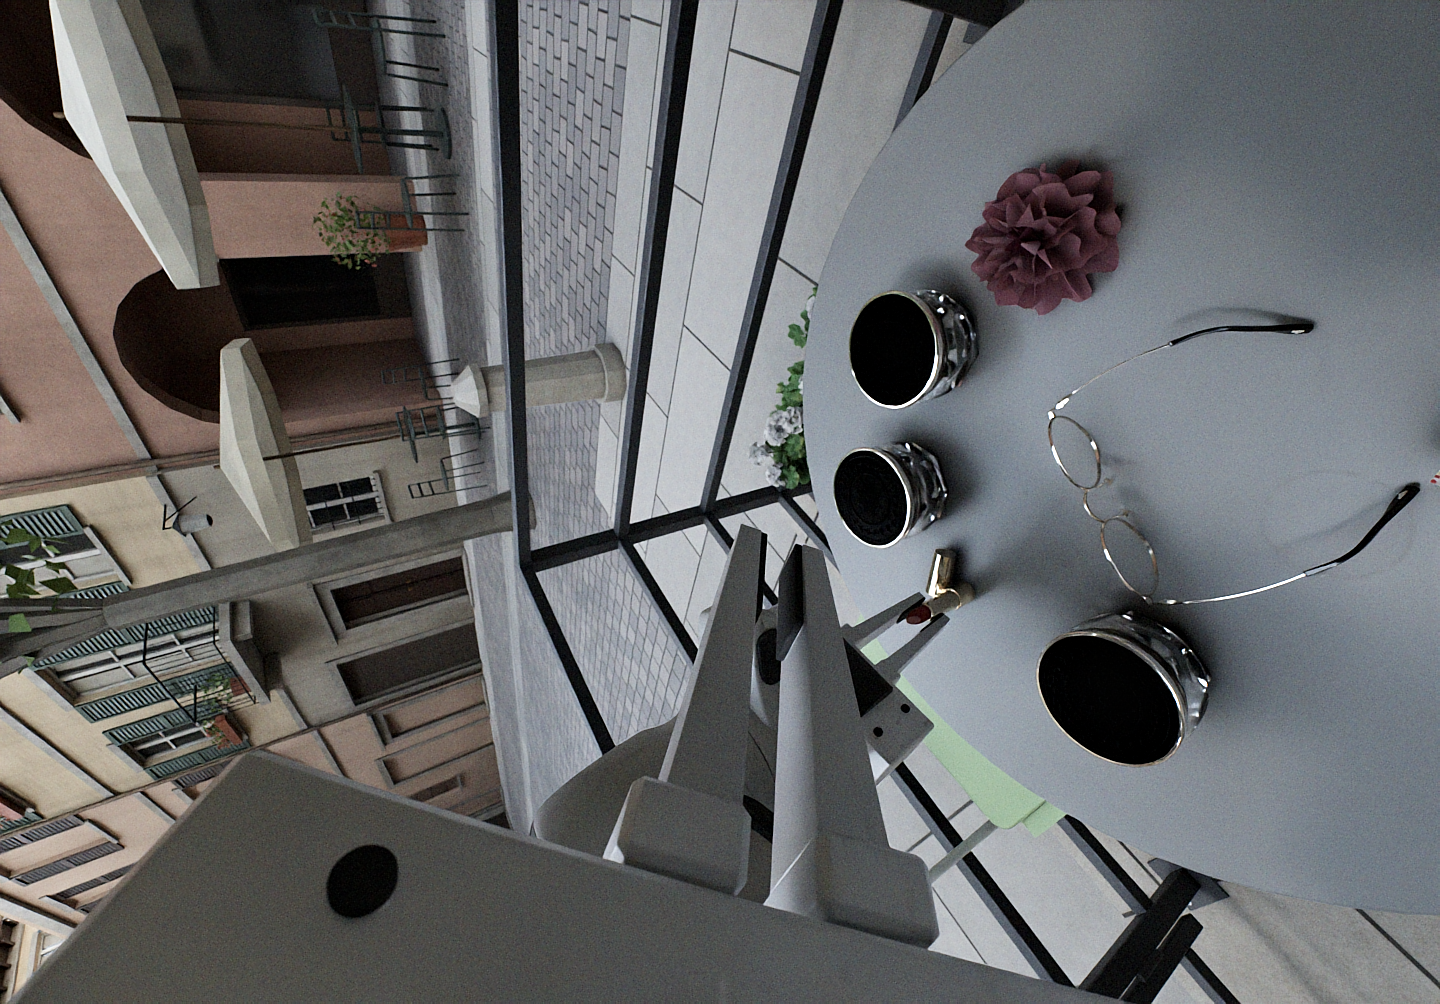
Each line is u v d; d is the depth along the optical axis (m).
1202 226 0.309
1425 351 0.251
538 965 0.053
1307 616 0.307
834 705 0.110
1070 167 0.357
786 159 1.021
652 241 0.983
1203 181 0.304
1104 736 0.364
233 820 0.055
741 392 1.348
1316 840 0.324
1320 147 0.264
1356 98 0.250
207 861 0.052
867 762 0.100
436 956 0.052
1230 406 0.317
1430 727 0.275
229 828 0.054
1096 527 0.396
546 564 1.382
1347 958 0.904
